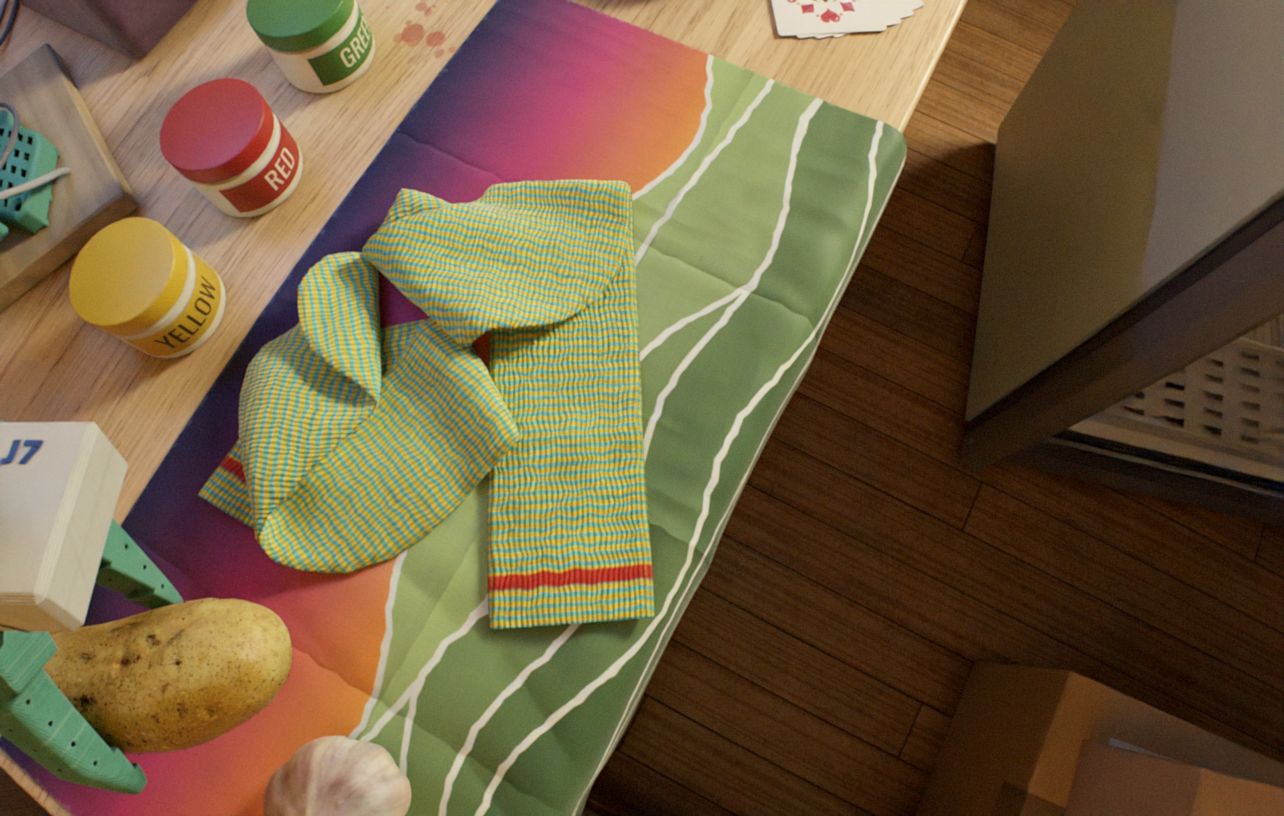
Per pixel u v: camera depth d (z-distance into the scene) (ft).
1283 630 3.289
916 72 1.311
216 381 1.154
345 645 1.032
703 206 1.231
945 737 3.201
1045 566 3.411
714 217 1.225
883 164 1.249
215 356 1.169
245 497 1.073
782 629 3.351
